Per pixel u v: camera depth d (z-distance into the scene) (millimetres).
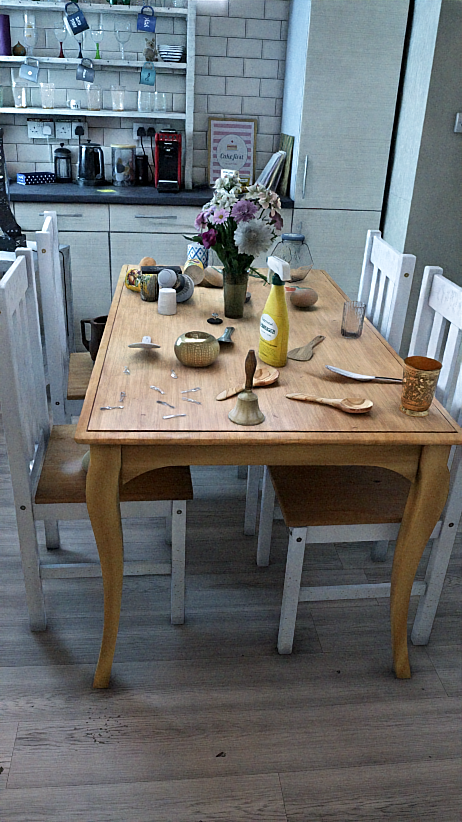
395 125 3384
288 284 2486
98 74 3561
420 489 1479
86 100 3614
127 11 3322
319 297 2342
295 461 1438
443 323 1708
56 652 1765
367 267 2260
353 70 3194
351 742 1552
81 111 3444
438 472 1464
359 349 1867
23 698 1623
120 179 3633
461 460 1571
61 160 3741
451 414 1650
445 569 1725
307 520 1603
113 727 1562
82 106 3627
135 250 3483
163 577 2065
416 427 1432
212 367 1693
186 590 2015
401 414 1488
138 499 1676
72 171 3775
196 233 3497
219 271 2366
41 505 1655
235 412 1418
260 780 1454
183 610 1862
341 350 1853
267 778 1459
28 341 1762
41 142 3688
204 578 2069
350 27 3106
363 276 2275
